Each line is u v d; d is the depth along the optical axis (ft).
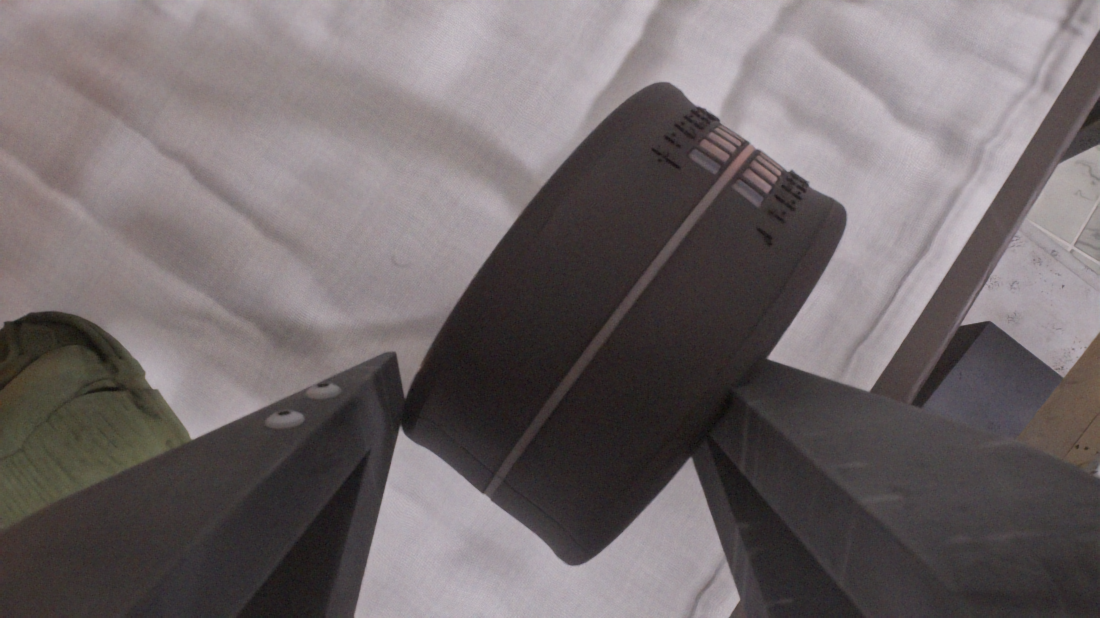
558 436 0.332
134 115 0.584
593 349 0.320
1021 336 2.398
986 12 0.550
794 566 0.312
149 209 0.576
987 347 2.082
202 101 0.582
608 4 0.568
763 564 0.313
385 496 0.543
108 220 0.577
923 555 0.183
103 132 0.585
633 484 0.324
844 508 0.220
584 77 0.562
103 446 0.492
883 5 0.555
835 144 0.545
